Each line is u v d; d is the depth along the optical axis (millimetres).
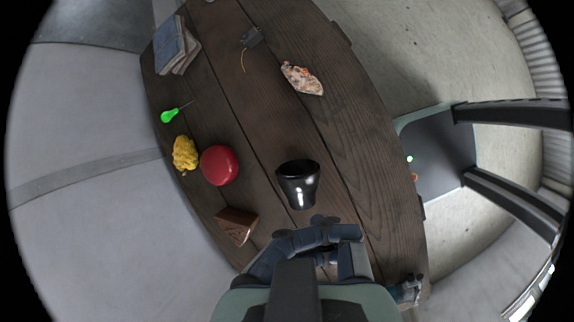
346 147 340
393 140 312
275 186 396
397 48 755
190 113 414
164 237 393
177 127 436
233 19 330
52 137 124
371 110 312
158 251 351
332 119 335
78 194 188
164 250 370
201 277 427
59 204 122
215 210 461
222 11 330
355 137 331
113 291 165
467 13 452
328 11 797
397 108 844
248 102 369
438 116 577
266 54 335
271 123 367
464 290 636
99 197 249
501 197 294
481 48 511
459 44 590
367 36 786
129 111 419
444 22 580
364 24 768
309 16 293
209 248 524
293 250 113
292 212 401
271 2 300
